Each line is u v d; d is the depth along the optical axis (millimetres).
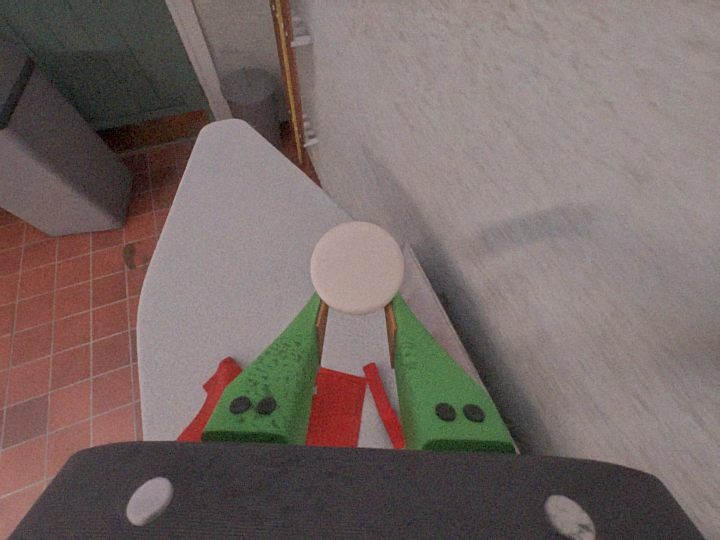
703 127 212
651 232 261
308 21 1009
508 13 324
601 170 284
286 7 921
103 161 1372
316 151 1561
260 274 442
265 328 407
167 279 433
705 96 206
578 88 281
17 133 970
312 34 1011
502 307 490
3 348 1204
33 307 1282
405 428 79
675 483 308
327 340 403
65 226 1371
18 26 1121
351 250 108
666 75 222
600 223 300
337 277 107
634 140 252
